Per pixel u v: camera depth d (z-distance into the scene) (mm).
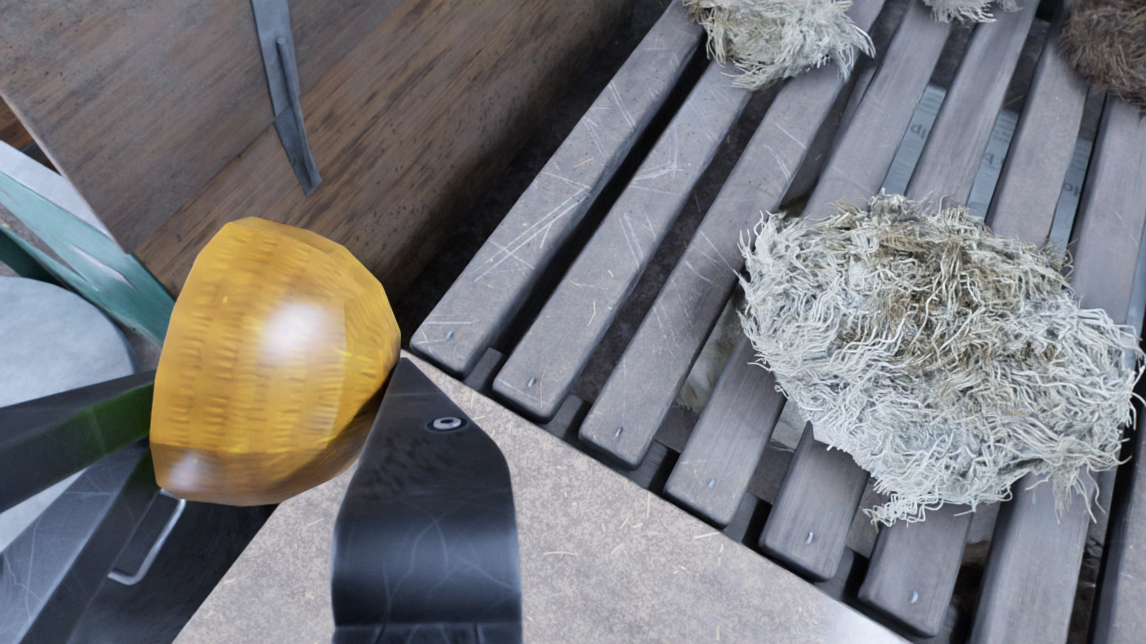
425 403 112
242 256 118
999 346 340
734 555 357
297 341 115
